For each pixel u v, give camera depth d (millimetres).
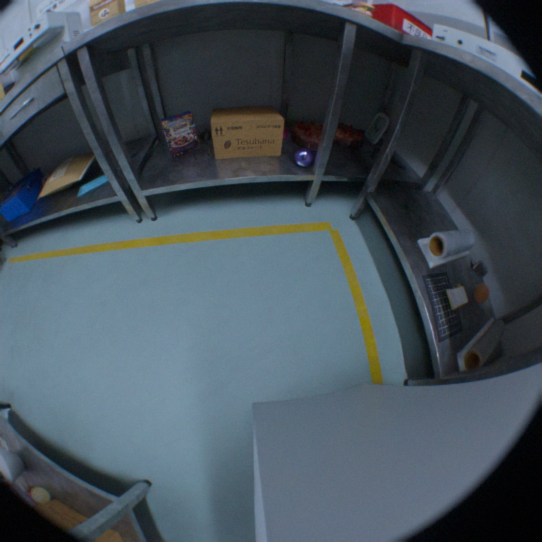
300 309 630
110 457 281
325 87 874
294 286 678
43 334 524
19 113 237
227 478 295
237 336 587
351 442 140
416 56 197
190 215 884
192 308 642
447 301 391
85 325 581
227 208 900
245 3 199
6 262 749
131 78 710
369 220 849
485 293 306
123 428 373
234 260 745
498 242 319
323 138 592
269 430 243
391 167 809
